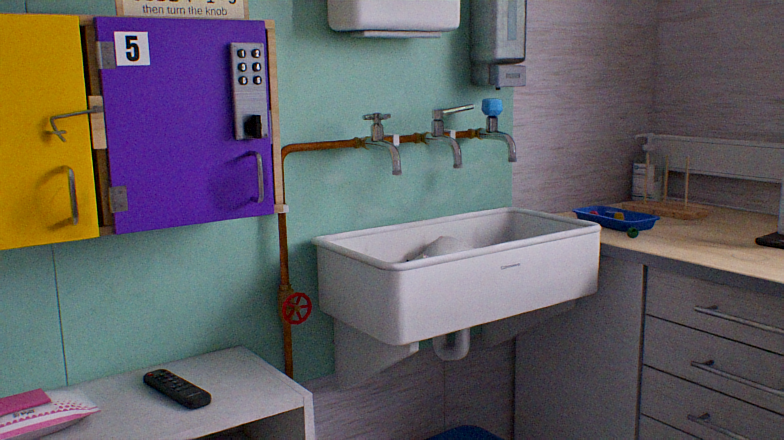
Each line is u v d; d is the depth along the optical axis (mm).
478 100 1818
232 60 1238
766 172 1948
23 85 1078
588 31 2043
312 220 1605
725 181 2091
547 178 2041
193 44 1210
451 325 1450
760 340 1465
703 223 1890
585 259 1647
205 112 1239
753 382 1444
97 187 1195
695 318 1578
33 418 1149
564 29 1990
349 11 1465
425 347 1844
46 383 1343
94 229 1166
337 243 1612
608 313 1761
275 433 1424
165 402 1286
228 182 1281
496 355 2034
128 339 1416
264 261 1555
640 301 1681
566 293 1628
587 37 2045
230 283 1518
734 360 1516
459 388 1974
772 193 1985
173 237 1435
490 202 1893
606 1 2066
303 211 1589
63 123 1117
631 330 1712
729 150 2024
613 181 2202
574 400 1887
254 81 1259
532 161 1998
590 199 2156
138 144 1184
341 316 1521
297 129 1551
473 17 1740
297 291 1611
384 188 1700
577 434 1893
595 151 2136
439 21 1574
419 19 1544
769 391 1416
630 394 1738
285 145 1541
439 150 1773
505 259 1506
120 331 1405
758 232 1780
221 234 1491
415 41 1686
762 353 1465
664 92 2213
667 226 1862
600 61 2089
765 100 1969
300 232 1593
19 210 1101
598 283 1774
